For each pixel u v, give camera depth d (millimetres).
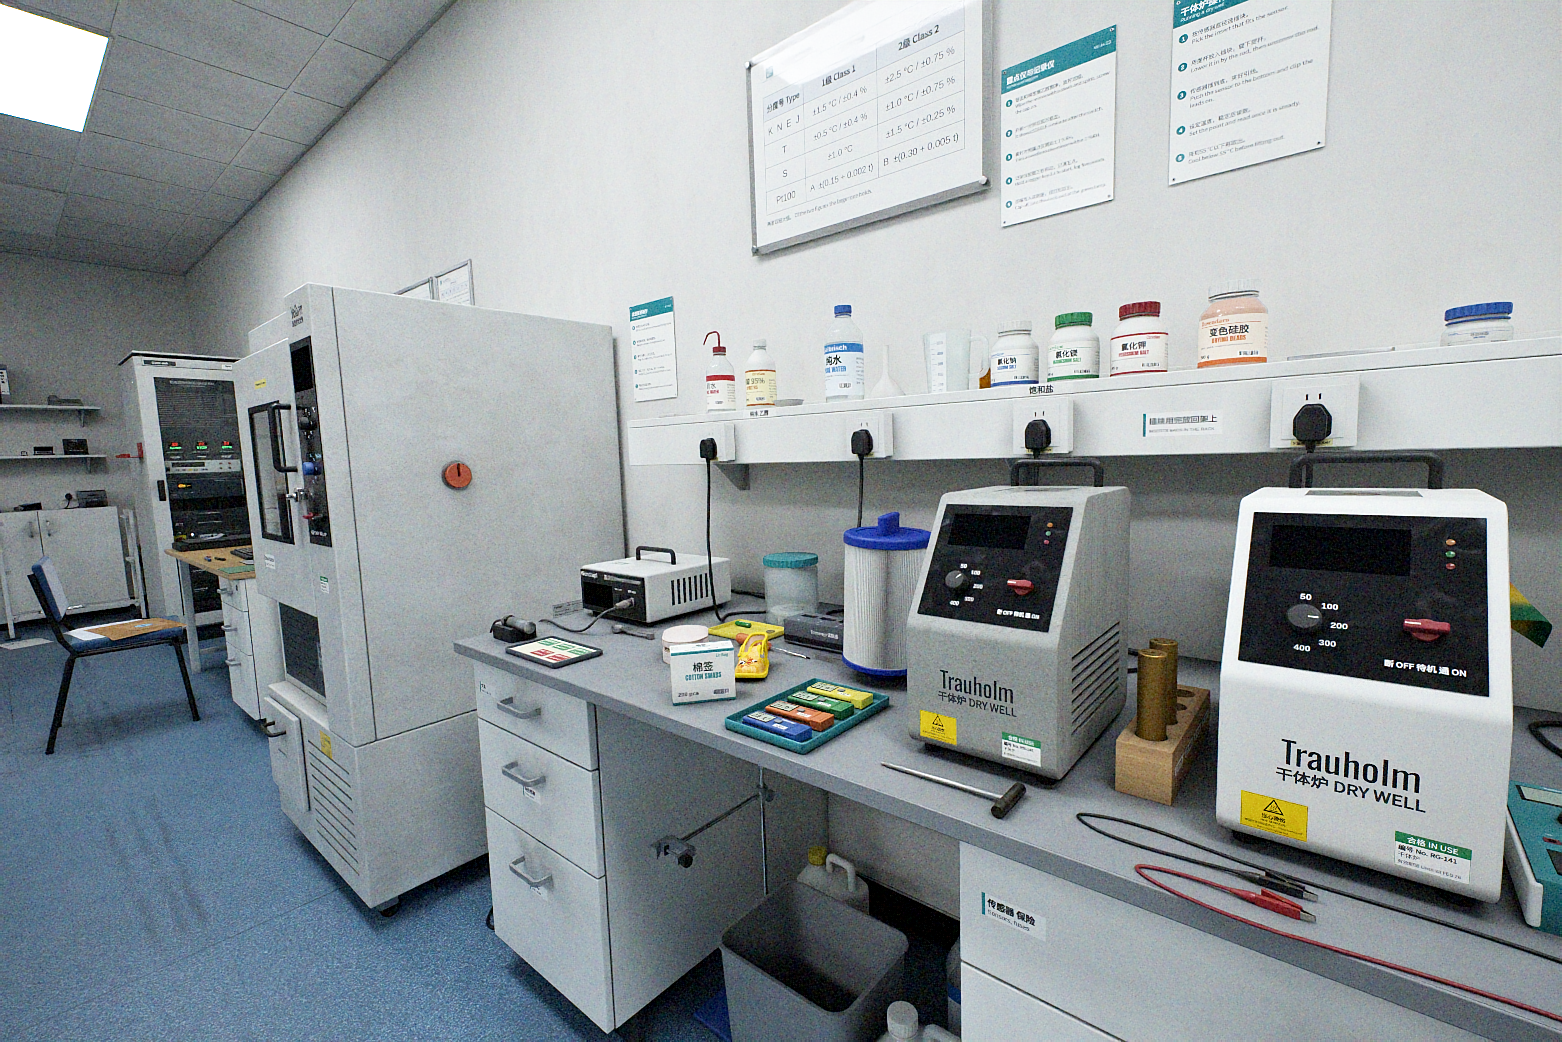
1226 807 648
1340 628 603
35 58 2937
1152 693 748
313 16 2735
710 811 1485
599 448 2172
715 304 1913
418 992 1538
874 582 1087
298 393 1676
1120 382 1018
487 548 1906
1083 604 803
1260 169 1094
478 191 2699
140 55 2959
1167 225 1185
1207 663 1186
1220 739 647
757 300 1811
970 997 770
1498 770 527
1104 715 890
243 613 2942
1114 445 1032
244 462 2097
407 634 1754
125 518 5637
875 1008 1128
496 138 2574
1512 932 532
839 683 1097
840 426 1357
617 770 1290
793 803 1708
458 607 1851
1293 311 1085
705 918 1486
